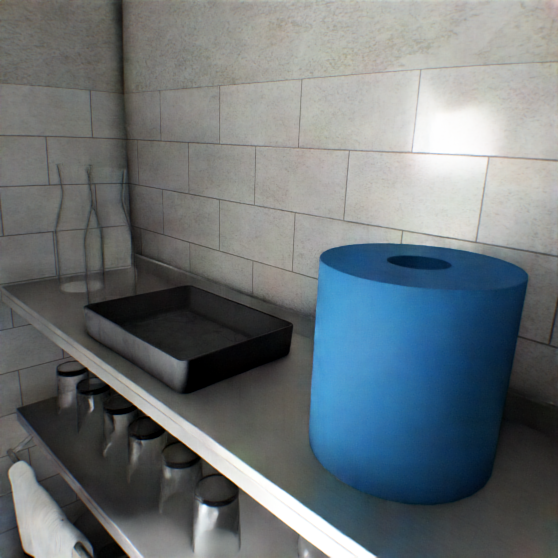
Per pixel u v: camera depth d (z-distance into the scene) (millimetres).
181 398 601
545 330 551
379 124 660
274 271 854
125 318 818
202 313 876
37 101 994
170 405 585
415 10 598
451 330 394
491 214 574
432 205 624
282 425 553
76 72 1034
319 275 476
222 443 516
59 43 996
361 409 434
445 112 593
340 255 491
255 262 887
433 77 597
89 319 752
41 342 1110
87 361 734
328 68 705
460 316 391
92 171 1106
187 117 962
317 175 750
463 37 563
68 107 1039
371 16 643
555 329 544
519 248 558
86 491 839
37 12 953
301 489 452
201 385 618
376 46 645
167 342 755
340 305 432
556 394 553
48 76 997
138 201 1150
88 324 759
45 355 1123
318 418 485
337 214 735
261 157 832
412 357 403
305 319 802
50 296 960
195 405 587
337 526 410
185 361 590
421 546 391
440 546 392
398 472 433
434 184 618
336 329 441
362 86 670
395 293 395
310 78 731
